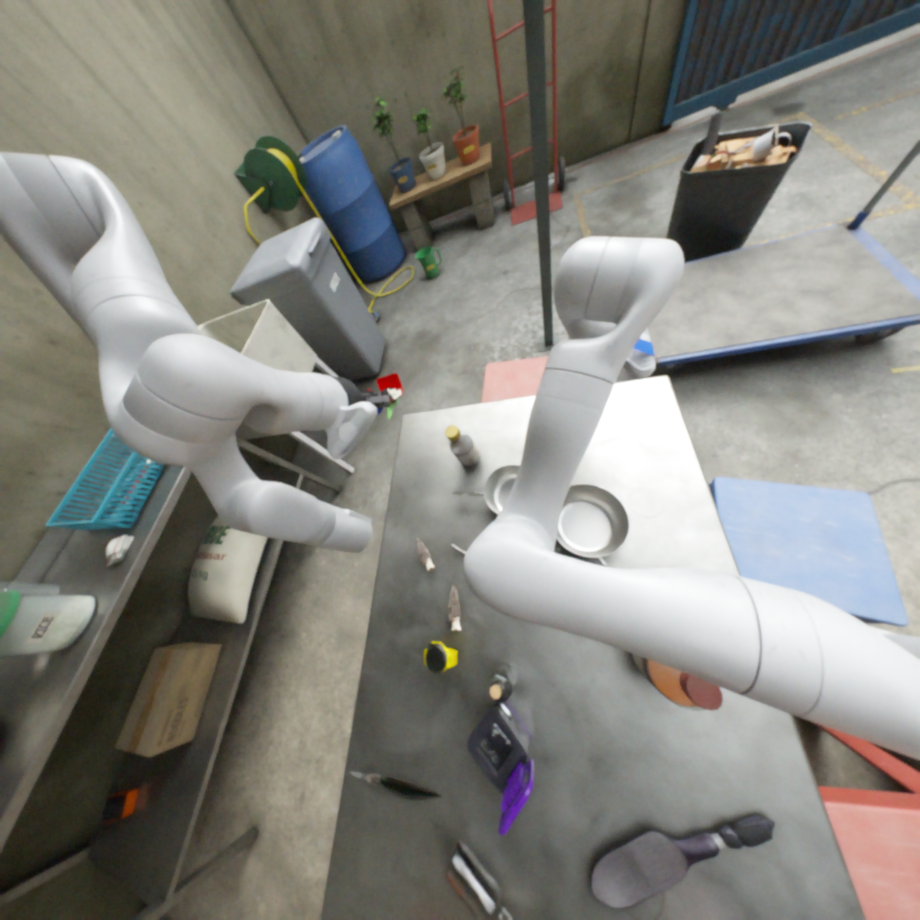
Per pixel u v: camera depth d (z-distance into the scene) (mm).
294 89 2227
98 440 1164
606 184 2216
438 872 429
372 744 528
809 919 317
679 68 1956
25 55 1082
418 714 524
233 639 1197
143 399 190
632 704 437
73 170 282
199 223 1606
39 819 956
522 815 425
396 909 427
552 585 267
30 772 666
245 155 1758
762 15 1769
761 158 1171
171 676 1058
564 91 2147
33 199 267
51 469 1047
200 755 1031
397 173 2270
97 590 865
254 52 2069
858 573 603
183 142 1569
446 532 660
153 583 1280
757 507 707
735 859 349
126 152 1335
